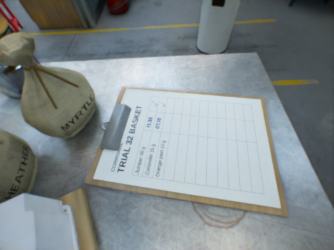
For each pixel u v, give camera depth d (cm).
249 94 35.9
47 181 28.3
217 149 29.1
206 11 151.9
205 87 37.7
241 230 23.1
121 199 26.1
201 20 163.6
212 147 29.3
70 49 205.9
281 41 189.5
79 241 22.4
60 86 26.5
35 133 33.7
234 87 37.2
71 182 28.0
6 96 39.9
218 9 144.6
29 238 16.5
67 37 221.2
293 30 199.2
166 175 27.2
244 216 23.9
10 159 23.9
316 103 141.5
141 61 43.9
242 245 22.2
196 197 25.3
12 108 37.8
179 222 24.0
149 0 265.8
